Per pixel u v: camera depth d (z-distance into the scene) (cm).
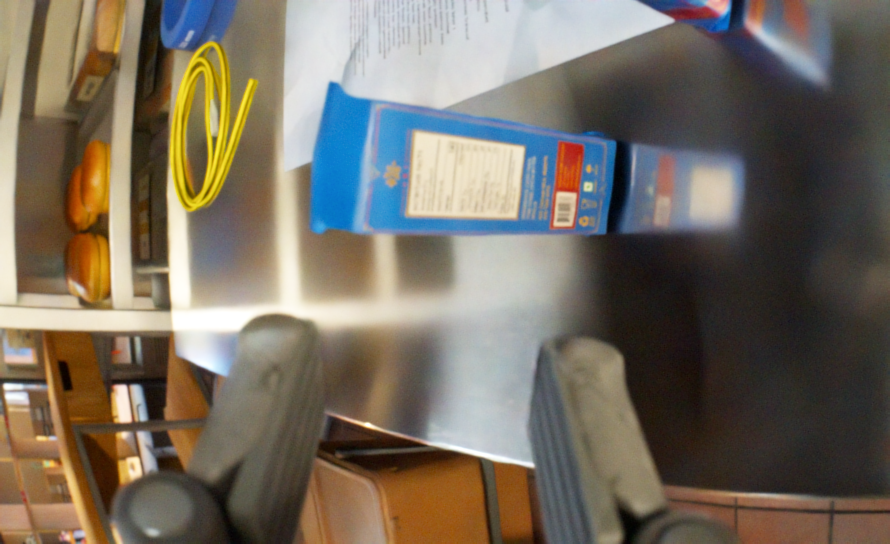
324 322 36.5
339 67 37.4
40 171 95.2
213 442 7.0
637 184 23.2
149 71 98.8
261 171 44.0
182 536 5.3
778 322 19.1
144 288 109.6
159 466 262.1
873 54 17.9
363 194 15.4
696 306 21.1
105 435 136.4
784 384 18.7
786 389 18.6
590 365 10.0
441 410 29.0
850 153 18.2
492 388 26.9
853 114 18.2
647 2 19.9
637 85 23.6
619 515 7.5
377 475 107.3
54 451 221.1
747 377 19.6
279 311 10.0
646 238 22.7
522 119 27.2
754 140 20.4
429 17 31.9
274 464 7.1
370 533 107.2
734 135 20.9
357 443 133.6
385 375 32.1
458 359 28.5
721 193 21.0
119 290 62.3
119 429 137.3
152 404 270.4
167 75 94.2
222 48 52.6
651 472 8.1
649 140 23.0
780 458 18.3
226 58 51.5
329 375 35.9
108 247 72.5
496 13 28.7
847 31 18.5
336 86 15.7
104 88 74.3
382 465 115.9
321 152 15.7
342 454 116.5
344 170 15.5
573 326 24.4
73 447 119.8
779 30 20.1
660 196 22.5
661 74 23.0
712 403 20.3
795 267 19.0
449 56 30.6
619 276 23.3
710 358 20.6
